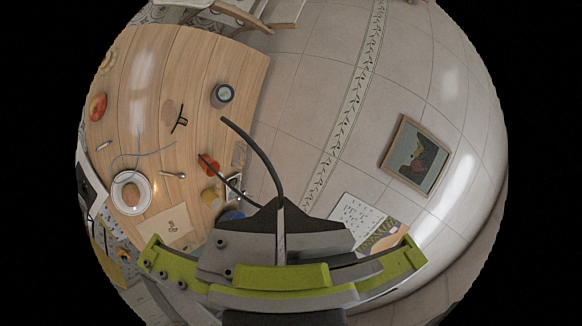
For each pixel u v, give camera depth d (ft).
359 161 1.708
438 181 1.113
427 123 1.096
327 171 1.967
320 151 1.941
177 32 0.478
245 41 1.973
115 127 0.394
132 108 0.528
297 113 1.948
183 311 2.001
